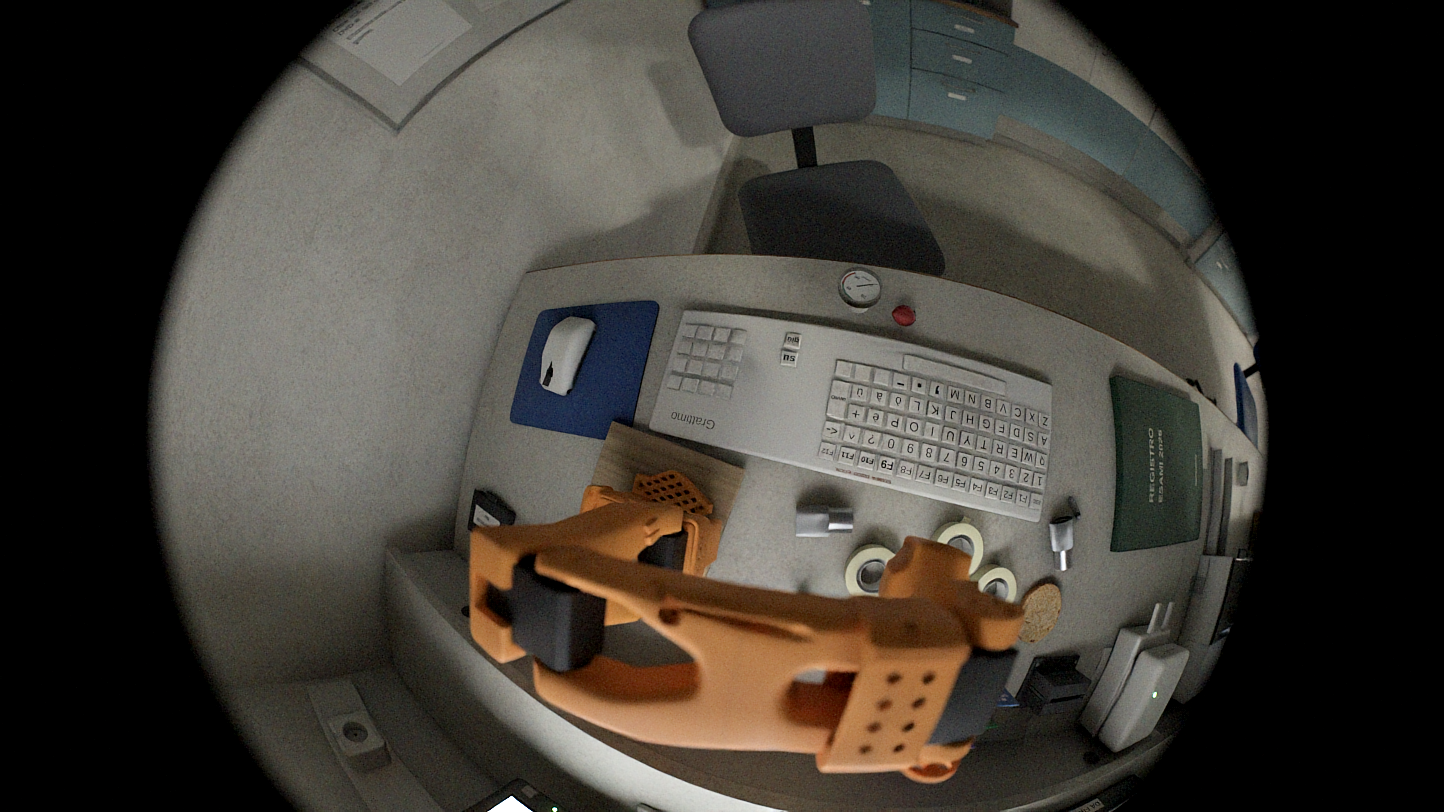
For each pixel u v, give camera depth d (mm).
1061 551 194
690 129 936
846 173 660
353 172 177
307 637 185
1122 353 193
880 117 1097
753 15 287
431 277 381
